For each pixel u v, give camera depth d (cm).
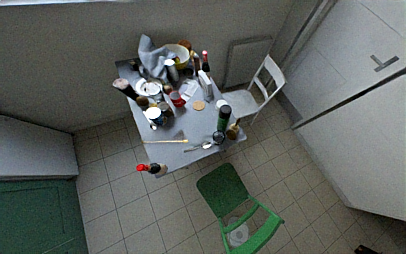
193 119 83.0
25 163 87.1
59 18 64.3
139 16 76.8
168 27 88.4
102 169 127.3
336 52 108.6
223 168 103.1
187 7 83.0
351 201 145.7
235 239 108.2
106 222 113.4
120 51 88.8
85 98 108.5
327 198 154.4
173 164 71.2
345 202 152.4
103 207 116.8
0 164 76.3
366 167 117.1
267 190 146.2
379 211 122.5
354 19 91.7
